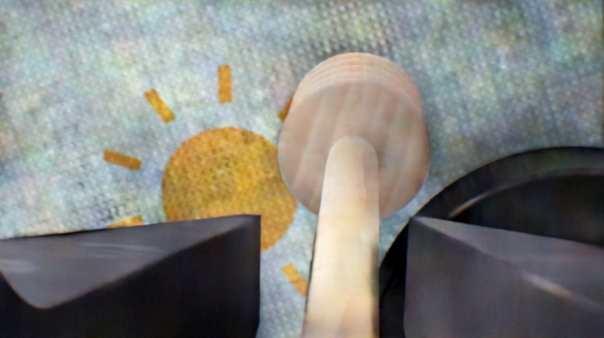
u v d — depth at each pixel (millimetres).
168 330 67
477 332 72
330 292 95
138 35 178
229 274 86
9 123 184
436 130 175
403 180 151
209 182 182
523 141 173
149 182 183
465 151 175
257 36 175
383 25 172
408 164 150
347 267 100
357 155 138
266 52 176
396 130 149
